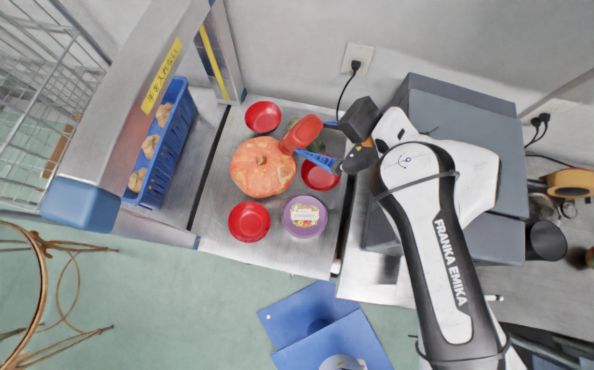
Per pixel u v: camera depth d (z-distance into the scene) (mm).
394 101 684
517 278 707
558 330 664
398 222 263
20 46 896
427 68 642
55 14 696
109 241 1482
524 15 440
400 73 689
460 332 191
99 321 1342
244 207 759
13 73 1126
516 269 715
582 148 759
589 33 447
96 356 1286
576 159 821
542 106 629
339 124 423
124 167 370
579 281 704
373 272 718
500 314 677
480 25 480
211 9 506
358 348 809
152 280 1424
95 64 921
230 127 864
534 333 1166
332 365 750
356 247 738
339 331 827
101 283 1407
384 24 550
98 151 332
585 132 689
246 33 670
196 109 857
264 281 1439
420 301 219
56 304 1250
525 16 441
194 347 1322
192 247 720
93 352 1292
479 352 178
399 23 536
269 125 852
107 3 623
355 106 423
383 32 573
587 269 715
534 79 565
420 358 221
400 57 634
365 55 652
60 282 1400
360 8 526
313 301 1398
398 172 276
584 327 667
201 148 842
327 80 797
